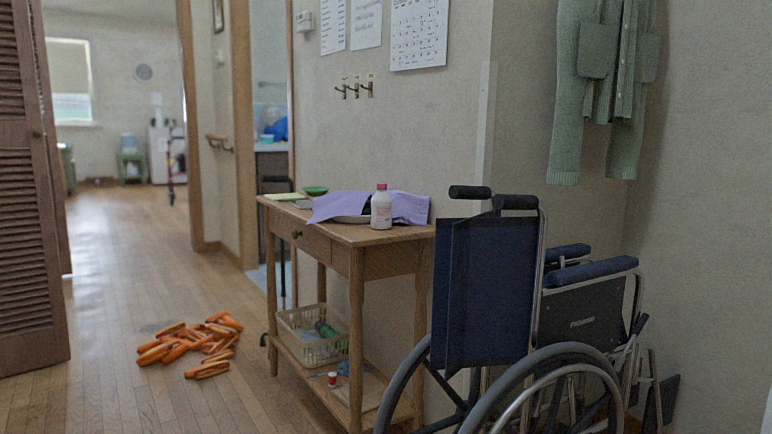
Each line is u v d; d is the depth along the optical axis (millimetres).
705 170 1398
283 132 3656
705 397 1456
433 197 1442
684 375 1503
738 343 1367
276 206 1692
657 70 1487
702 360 1454
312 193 1901
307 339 1900
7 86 1809
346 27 1797
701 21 1371
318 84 2049
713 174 1382
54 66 6648
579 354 1080
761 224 1294
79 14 6674
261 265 3501
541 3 1251
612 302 1213
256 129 3847
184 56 3478
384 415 1122
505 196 936
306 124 2196
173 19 7110
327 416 1763
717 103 1356
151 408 1791
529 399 1096
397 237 1299
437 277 1016
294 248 2437
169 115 7503
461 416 1266
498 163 1277
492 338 1068
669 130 1473
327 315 2194
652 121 1515
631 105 1287
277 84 3793
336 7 1847
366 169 1768
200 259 3619
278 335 1947
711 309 1419
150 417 1738
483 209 1277
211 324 2354
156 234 4332
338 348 1767
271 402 1842
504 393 967
